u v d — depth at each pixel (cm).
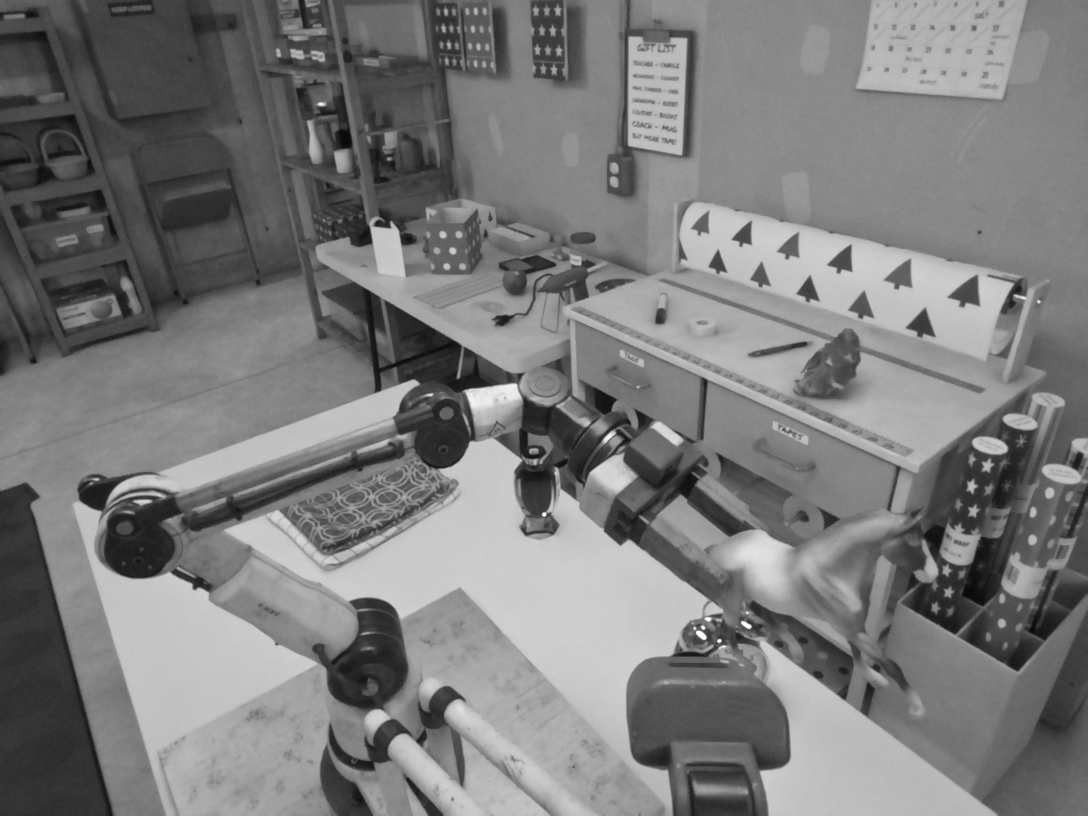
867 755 85.5
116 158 386.4
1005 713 117.2
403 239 252.3
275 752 88.4
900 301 131.7
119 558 56.7
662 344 144.1
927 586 131.3
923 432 113.0
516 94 237.3
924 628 122.9
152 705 97.1
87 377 346.3
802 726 89.2
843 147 155.7
